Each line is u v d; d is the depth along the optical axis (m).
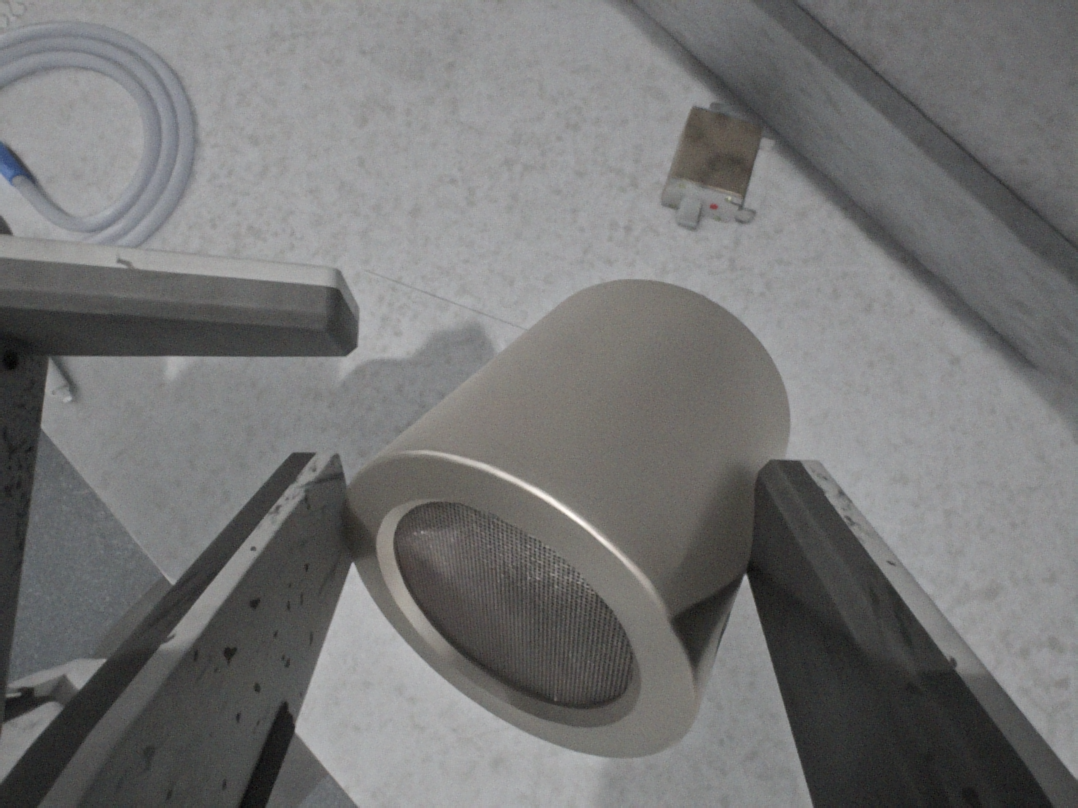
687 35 0.375
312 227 0.368
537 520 0.069
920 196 0.330
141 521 0.342
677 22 0.374
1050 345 0.335
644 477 0.074
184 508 0.343
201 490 0.344
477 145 0.376
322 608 0.088
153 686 0.053
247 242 0.366
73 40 0.387
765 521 0.086
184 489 0.344
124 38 0.387
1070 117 0.264
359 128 0.378
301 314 0.084
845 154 0.348
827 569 0.068
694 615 0.071
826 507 0.078
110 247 0.079
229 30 0.388
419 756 0.323
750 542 0.091
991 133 0.295
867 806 0.057
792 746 0.324
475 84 0.382
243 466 0.346
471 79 0.383
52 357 0.356
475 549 0.084
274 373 0.354
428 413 0.089
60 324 0.084
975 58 0.277
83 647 1.193
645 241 0.366
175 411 0.351
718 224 0.368
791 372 0.354
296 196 0.371
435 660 0.105
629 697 0.082
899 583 0.064
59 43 0.387
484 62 0.384
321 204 0.370
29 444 0.109
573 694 0.093
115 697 0.051
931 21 0.280
